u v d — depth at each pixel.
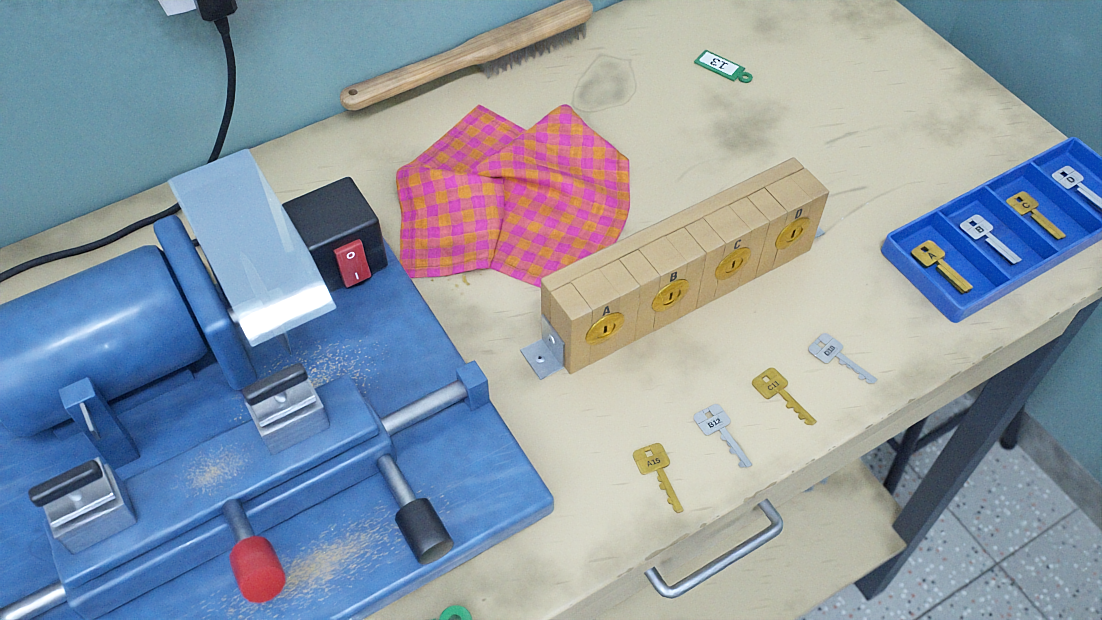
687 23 1.039
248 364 0.712
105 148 0.862
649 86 0.985
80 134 0.840
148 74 0.833
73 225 0.885
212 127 0.905
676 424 0.771
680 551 0.814
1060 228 0.877
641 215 0.891
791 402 0.779
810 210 0.812
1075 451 1.632
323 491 0.686
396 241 0.874
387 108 0.968
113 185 0.894
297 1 0.859
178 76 0.850
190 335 0.702
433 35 0.965
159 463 0.662
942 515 1.670
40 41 0.765
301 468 0.664
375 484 0.710
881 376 0.795
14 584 0.669
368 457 0.686
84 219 0.889
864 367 0.800
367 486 0.709
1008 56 1.411
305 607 0.660
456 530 0.690
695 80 0.990
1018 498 1.687
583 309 0.741
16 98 0.787
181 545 0.646
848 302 0.836
